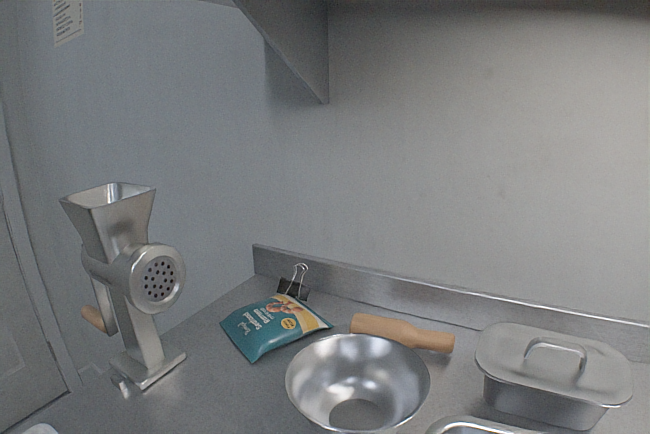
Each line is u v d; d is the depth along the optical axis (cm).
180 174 74.9
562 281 44.5
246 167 65.2
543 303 46.0
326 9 48.2
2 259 113.3
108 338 127.7
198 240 78.4
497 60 40.6
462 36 41.6
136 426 35.0
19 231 116.7
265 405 39.2
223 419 37.0
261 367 45.4
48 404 132.6
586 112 37.2
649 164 34.9
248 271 73.3
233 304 59.9
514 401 34.3
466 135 45.5
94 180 95.7
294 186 61.4
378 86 49.2
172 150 74.0
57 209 117.5
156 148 76.6
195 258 81.0
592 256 41.5
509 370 34.0
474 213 48.1
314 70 48.3
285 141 59.5
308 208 61.3
